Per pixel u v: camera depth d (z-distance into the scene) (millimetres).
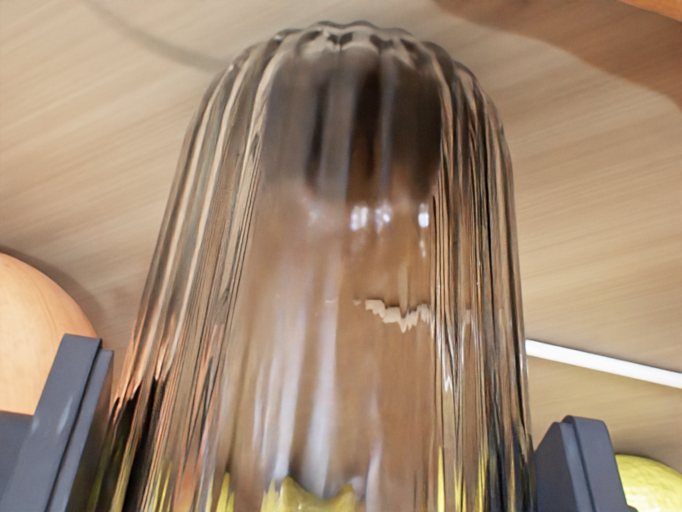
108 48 173
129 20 167
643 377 255
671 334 242
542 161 190
